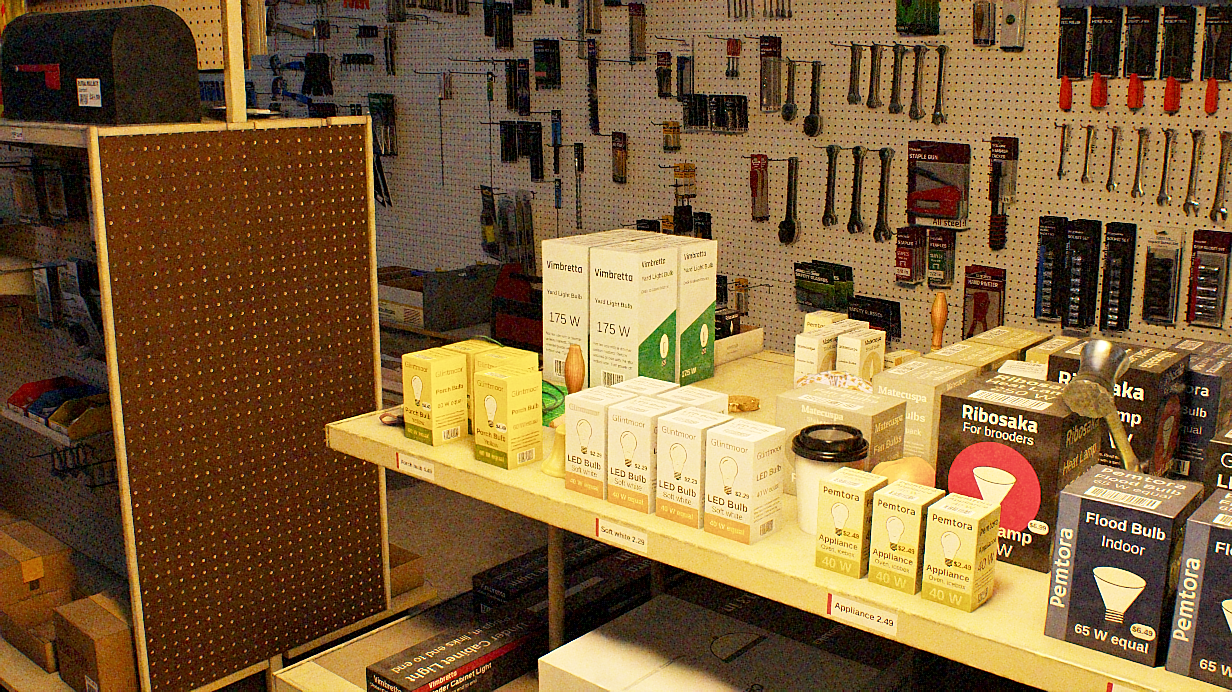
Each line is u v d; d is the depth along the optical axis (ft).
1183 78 10.400
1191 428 4.687
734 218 14.181
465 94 16.840
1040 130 11.589
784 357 6.732
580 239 6.124
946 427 3.974
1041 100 11.530
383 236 18.608
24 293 9.286
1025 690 4.811
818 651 4.674
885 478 3.827
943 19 12.041
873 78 12.446
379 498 8.655
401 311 16.593
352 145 7.979
